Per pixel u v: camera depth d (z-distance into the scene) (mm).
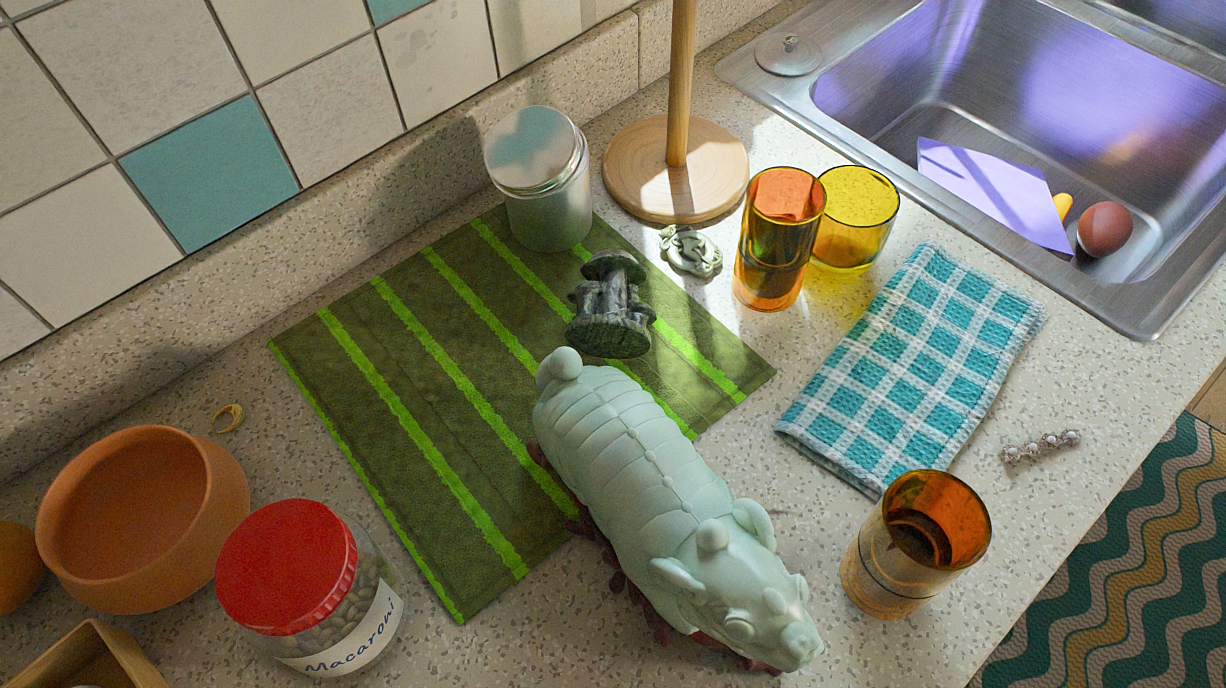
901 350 680
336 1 583
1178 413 646
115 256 589
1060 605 1439
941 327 693
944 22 1039
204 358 692
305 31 581
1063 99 1011
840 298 719
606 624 561
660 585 504
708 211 767
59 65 484
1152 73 917
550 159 666
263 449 646
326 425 653
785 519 602
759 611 417
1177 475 1576
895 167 809
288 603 450
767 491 615
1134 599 1442
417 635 560
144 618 571
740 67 905
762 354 687
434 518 605
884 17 952
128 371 644
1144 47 910
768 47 912
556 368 550
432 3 642
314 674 518
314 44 592
